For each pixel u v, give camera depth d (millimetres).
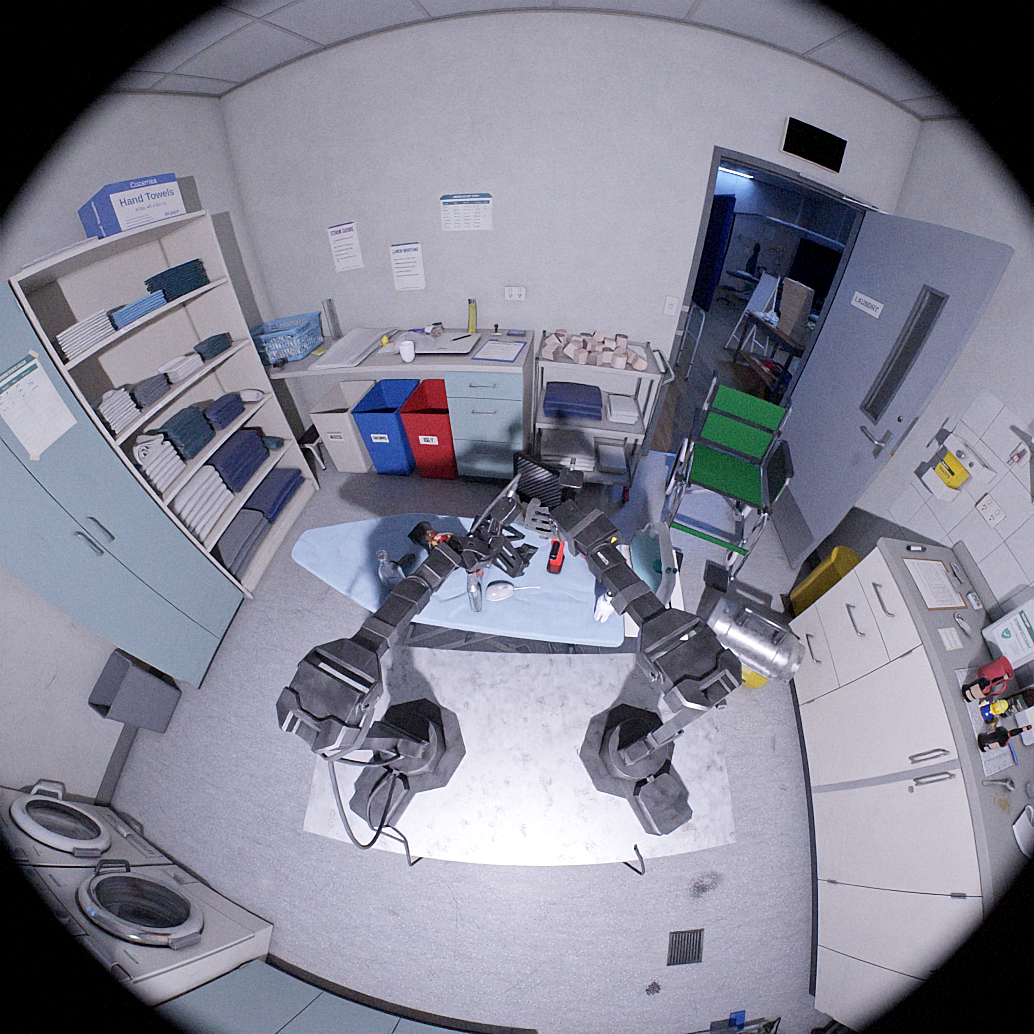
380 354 1765
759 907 786
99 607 796
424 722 625
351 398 2420
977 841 277
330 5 412
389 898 881
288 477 2091
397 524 994
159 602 1093
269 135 1019
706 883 898
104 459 794
